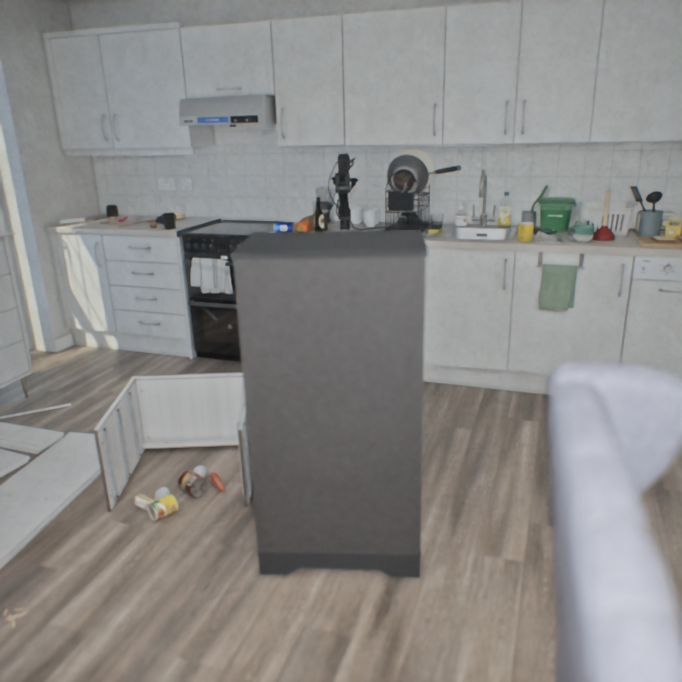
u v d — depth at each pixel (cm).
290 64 380.7
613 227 355.0
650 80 323.2
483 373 384.2
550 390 121.9
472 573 230.7
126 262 435.9
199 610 216.8
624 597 62.7
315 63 375.7
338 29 365.1
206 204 465.6
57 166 453.0
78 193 474.8
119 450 286.4
